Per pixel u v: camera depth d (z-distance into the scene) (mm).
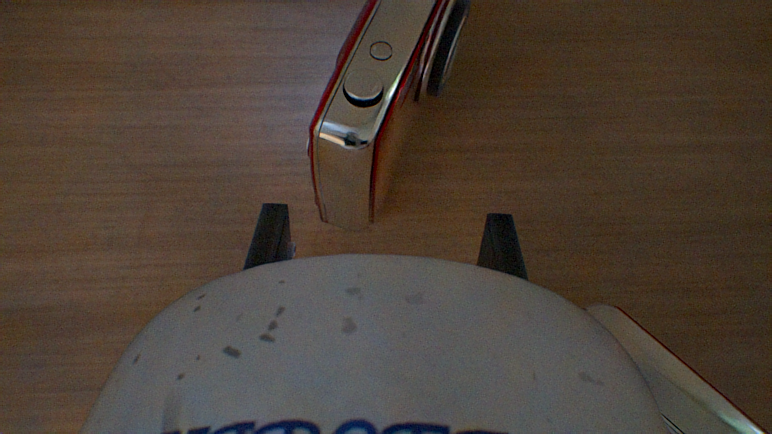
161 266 165
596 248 176
